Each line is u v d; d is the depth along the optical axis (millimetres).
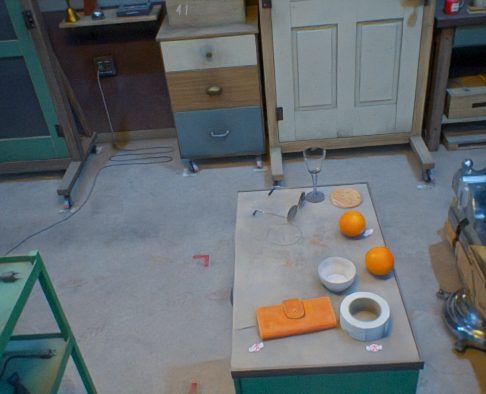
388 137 3395
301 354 1269
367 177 3332
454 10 3007
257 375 1252
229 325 2462
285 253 1563
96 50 3588
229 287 2660
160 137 3965
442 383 2125
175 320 2515
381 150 3573
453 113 3368
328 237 1604
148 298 2647
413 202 3086
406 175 3312
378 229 1614
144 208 3270
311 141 3409
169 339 2426
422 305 2458
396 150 3557
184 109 3270
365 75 3160
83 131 3944
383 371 1251
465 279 2315
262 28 2990
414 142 3334
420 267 2657
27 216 3310
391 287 1418
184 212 3201
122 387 2240
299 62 3112
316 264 1514
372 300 1328
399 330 1301
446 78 3209
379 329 1268
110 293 2699
